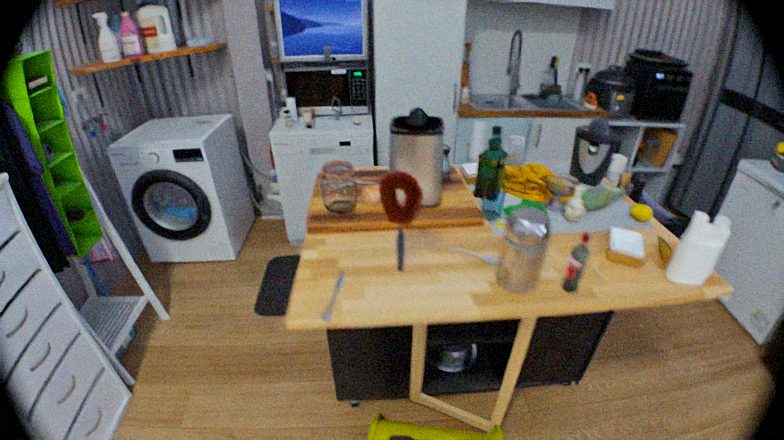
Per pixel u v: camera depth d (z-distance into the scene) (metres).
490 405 1.551
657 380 1.611
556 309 0.801
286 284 2.207
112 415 1.407
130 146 1.925
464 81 2.396
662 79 2.308
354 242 1.018
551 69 2.581
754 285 1.768
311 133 2.060
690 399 1.507
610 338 1.846
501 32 2.428
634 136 2.556
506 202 1.210
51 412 1.064
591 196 1.125
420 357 1.297
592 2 2.071
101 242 1.588
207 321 1.958
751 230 1.789
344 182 1.031
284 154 2.112
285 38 2.201
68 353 1.203
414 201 0.784
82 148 1.924
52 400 1.082
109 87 2.158
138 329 1.889
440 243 1.014
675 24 2.439
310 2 2.107
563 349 1.432
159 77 2.440
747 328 1.803
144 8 1.893
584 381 1.634
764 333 1.676
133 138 2.034
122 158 1.954
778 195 1.601
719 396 1.498
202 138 1.988
